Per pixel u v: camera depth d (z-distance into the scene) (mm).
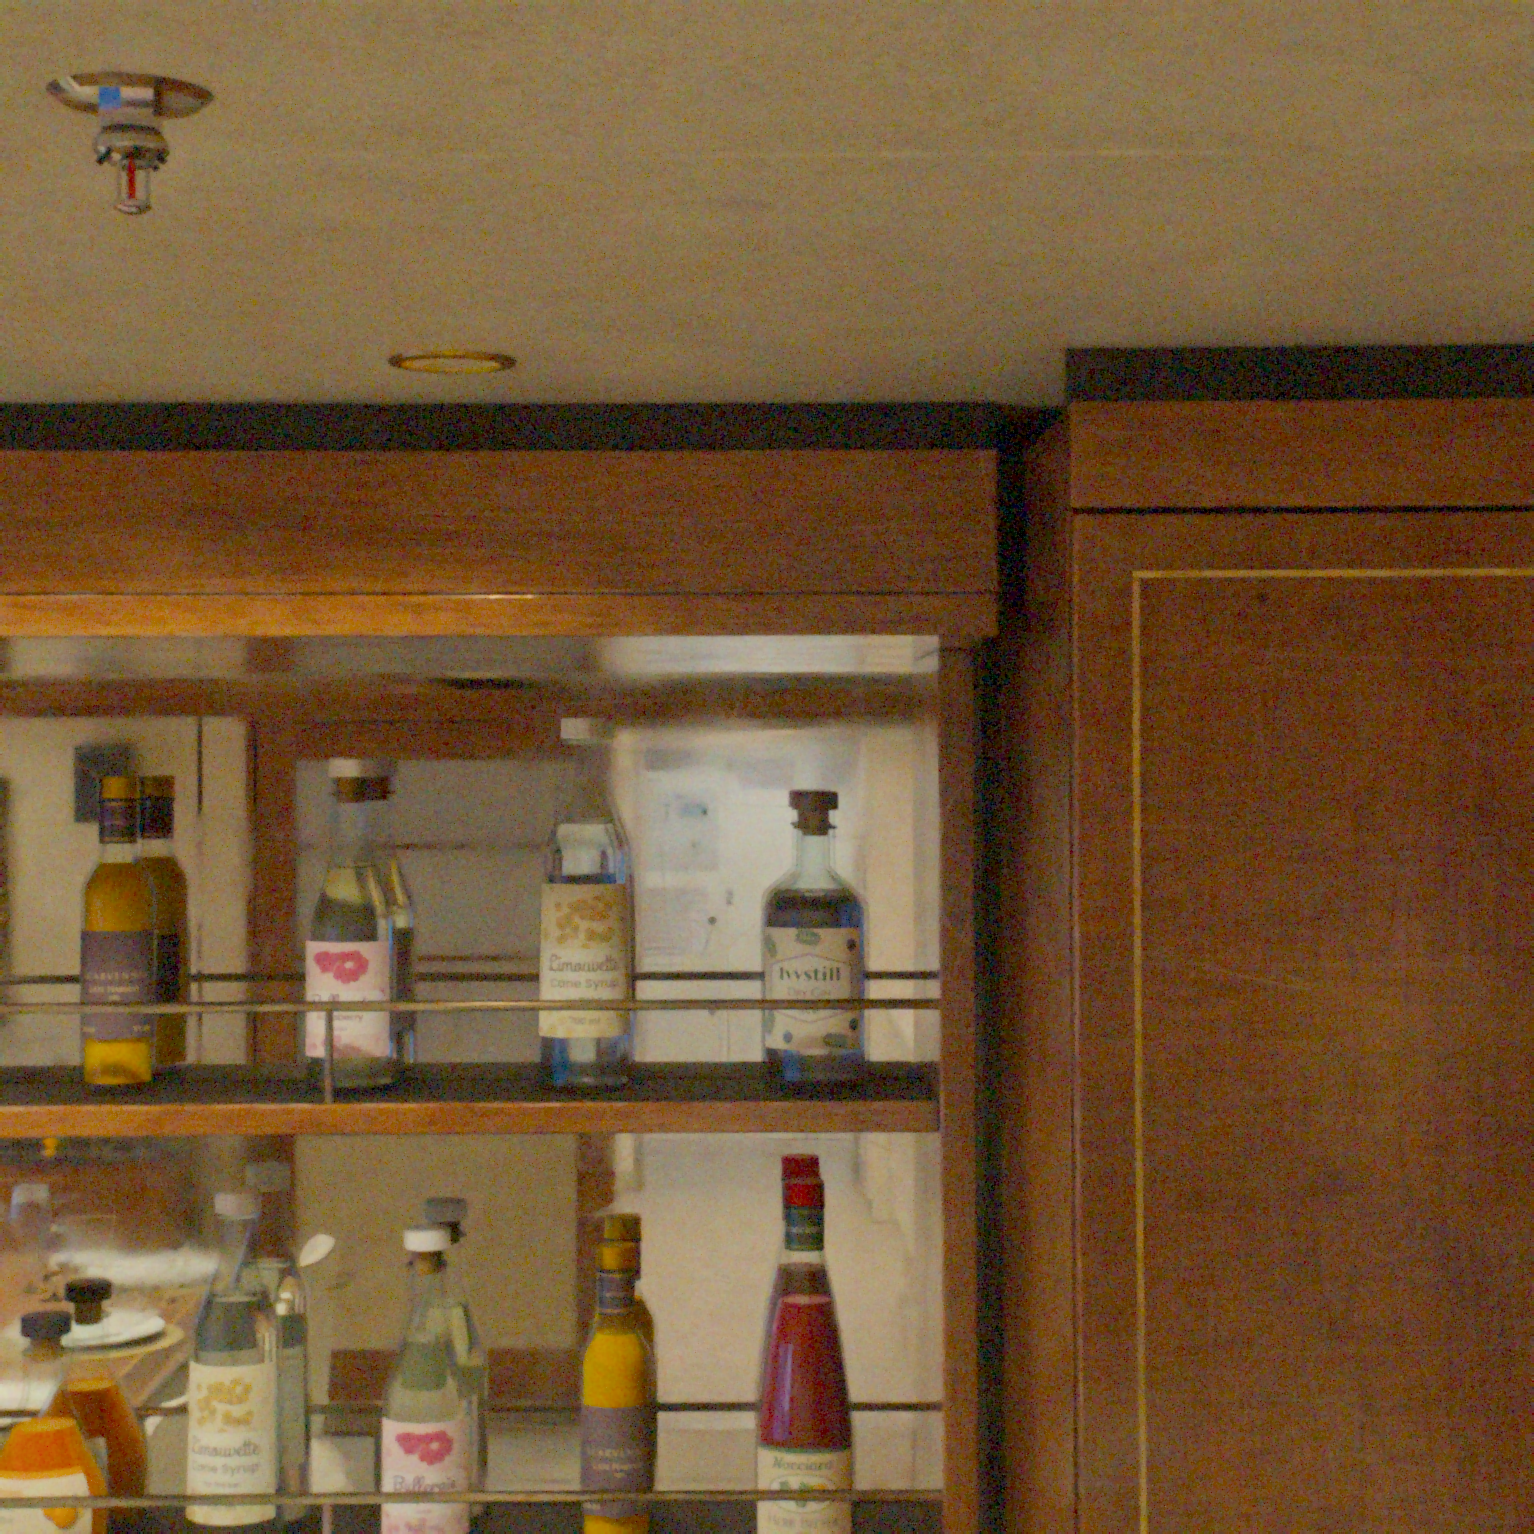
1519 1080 1620
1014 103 1038
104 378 1762
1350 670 1621
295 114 1053
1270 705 1621
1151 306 1496
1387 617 1622
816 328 1564
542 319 1530
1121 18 923
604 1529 2114
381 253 1334
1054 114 1056
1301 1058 1620
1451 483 1622
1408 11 919
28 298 1464
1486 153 1132
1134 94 1026
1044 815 1766
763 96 1025
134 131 1009
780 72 990
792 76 996
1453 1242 1619
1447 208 1242
